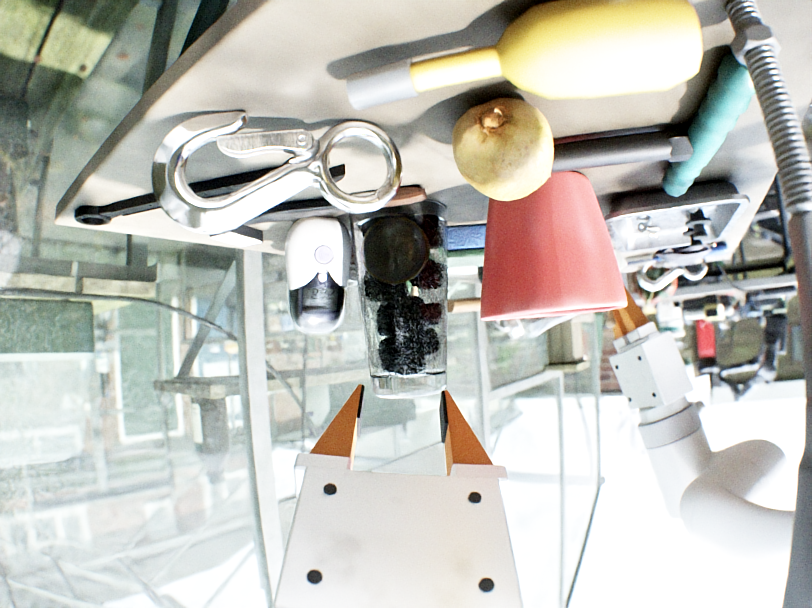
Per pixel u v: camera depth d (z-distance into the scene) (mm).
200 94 169
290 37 142
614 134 234
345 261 375
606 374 3751
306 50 151
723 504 319
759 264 1146
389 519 172
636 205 336
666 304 1295
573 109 206
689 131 206
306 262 357
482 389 1024
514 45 128
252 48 145
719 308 1169
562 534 1471
